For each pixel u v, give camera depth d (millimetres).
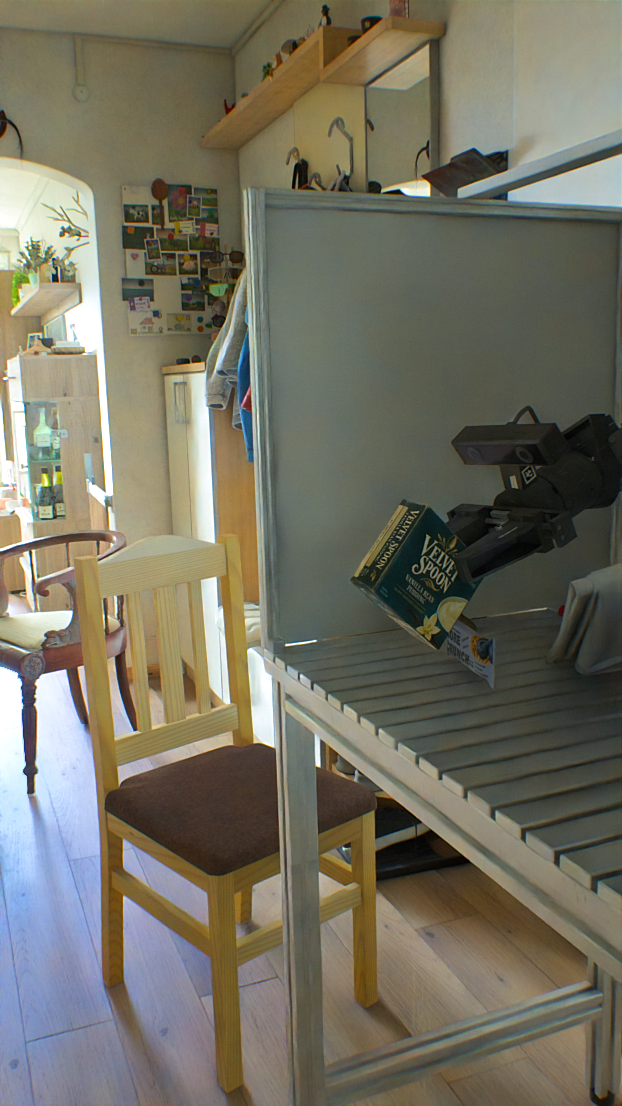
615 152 1079
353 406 1332
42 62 3671
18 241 8189
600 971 1621
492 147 2255
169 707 2029
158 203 3889
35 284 5747
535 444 838
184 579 2028
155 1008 1964
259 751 2082
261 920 2276
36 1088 1749
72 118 3740
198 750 3351
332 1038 1859
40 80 3678
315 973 1388
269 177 3673
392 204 1287
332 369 1311
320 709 1157
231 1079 1725
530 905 796
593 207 1411
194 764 2016
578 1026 1873
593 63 1870
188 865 1721
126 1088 1742
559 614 1429
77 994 2017
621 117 1811
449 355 1378
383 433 1356
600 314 1469
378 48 2481
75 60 3709
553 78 1989
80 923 2285
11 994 2024
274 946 1767
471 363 1394
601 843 761
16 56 3635
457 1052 1527
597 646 1112
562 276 1432
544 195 2054
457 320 1374
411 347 1353
